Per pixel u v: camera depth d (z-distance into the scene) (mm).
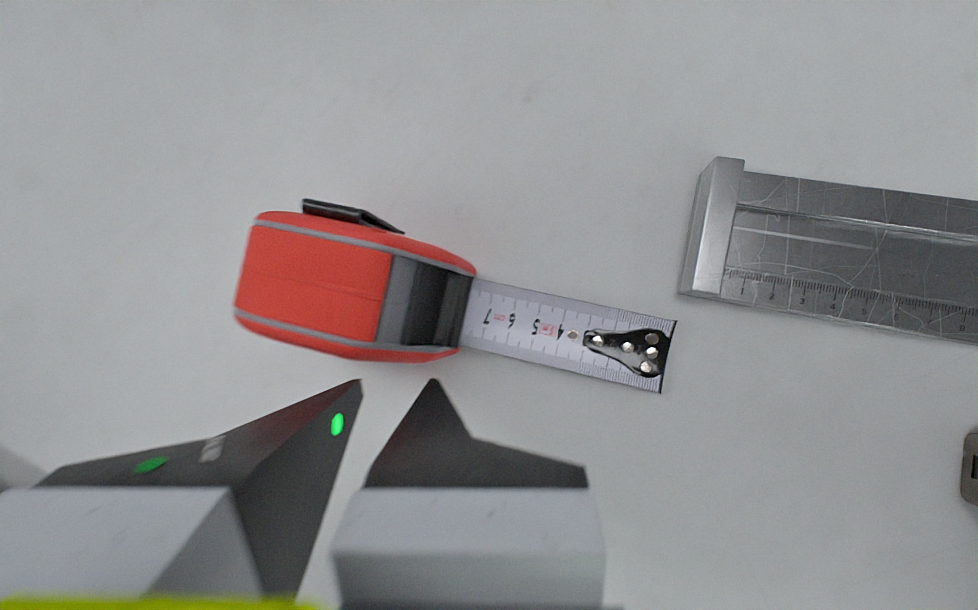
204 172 216
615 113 187
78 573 61
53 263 228
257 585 81
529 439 188
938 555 164
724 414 176
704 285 158
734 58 180
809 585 170
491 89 196
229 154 214
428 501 69
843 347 171
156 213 219
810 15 177
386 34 204
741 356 176
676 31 184
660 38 185
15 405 228
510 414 189
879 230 166
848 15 174
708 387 178
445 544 62
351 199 204
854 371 170
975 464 163
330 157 206
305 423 101
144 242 220
